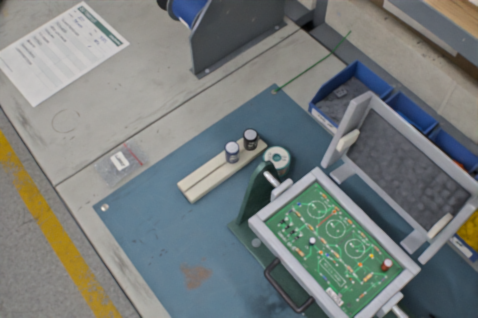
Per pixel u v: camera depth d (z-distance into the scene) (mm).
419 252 930
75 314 1766
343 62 1187
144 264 929
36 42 1238
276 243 788
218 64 1184
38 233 1934
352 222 814
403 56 1087
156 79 1167
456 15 619
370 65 1172
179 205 992
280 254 779
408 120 1075
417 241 782
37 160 1057
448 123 1081
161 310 886
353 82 1136
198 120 1103
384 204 984
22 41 1241
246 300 890
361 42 1178
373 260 780
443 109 1076
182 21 1160
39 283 1828
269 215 815
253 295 895
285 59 1193
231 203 992
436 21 627
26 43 1237
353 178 1017
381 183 806
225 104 1125
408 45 1057
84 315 1764
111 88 1156
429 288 894
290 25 1252
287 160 1000
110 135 1087
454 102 1037
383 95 1055
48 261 1873
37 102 1136
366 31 1141
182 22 1265
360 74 1128
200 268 923
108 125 1101
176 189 1011
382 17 1102
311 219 819
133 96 1142
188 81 1162
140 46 1224
